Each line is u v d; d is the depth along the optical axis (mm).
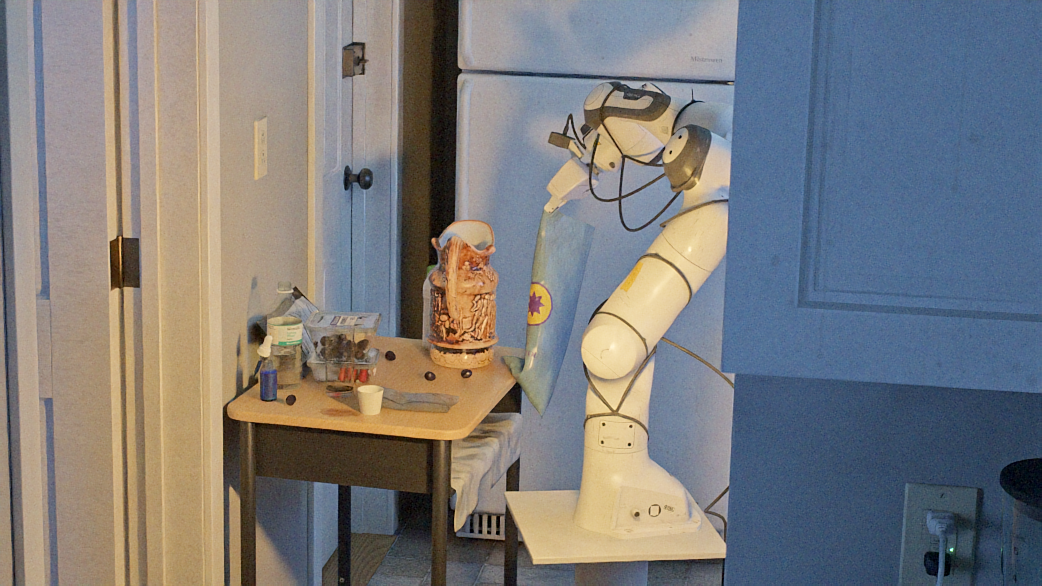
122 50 3505
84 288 3572
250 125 3833
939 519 1943
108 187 3526
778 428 1977
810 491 1987
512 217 4970
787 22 1573
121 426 3669
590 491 3519
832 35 1574
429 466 3684
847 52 1572
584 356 3399
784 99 1586
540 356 3955
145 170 3534
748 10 1575
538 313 3960
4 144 2676
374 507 5288
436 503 3665
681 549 3440
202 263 3576
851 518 1986
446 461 3651
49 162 3535
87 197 3533
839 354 1625
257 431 3748
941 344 1611
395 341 4226
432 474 3686
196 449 3650
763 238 1614
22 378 2762
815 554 2000
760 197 1607
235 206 3767
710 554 3431
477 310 3997
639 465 3504
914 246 1597
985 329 1603
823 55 1581
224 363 3757
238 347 3841
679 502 3528
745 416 1980
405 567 5082
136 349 3625
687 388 4999
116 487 3657
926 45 1561
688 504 3549
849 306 1621
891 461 1968
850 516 1986
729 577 2019
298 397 3807
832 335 1623
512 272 5001
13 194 2694
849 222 1601
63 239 3561
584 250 4047
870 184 1591
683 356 4983
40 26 3487
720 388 4987
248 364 3916
